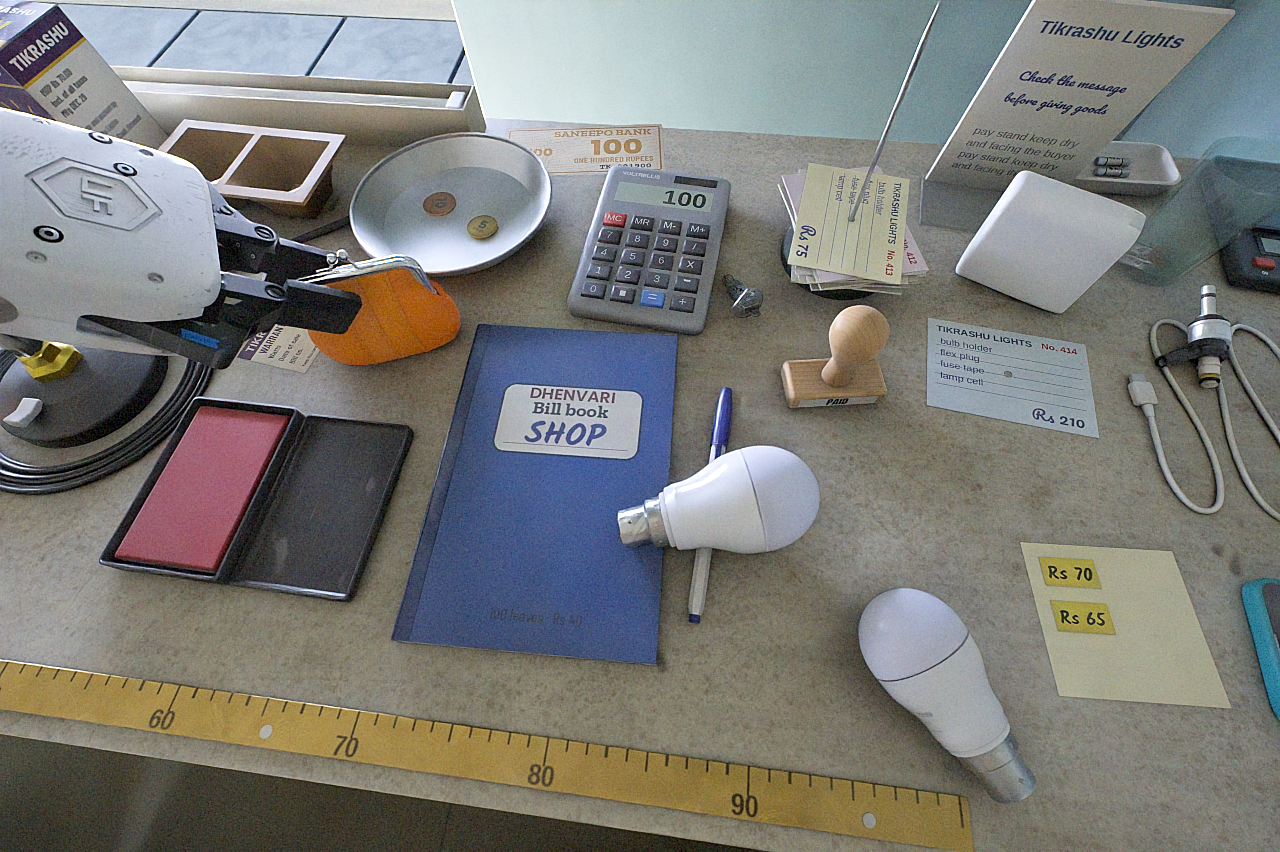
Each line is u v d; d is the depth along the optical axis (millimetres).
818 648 292
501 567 307
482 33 681
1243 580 304
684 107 733
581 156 479
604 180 465
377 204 441
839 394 345
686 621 300
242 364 385
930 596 264
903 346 381
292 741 276
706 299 386
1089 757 267
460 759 271
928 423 353
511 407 354
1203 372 357
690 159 475
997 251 372
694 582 303
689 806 260
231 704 284
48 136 239
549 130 497
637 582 301
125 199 246
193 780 1040
